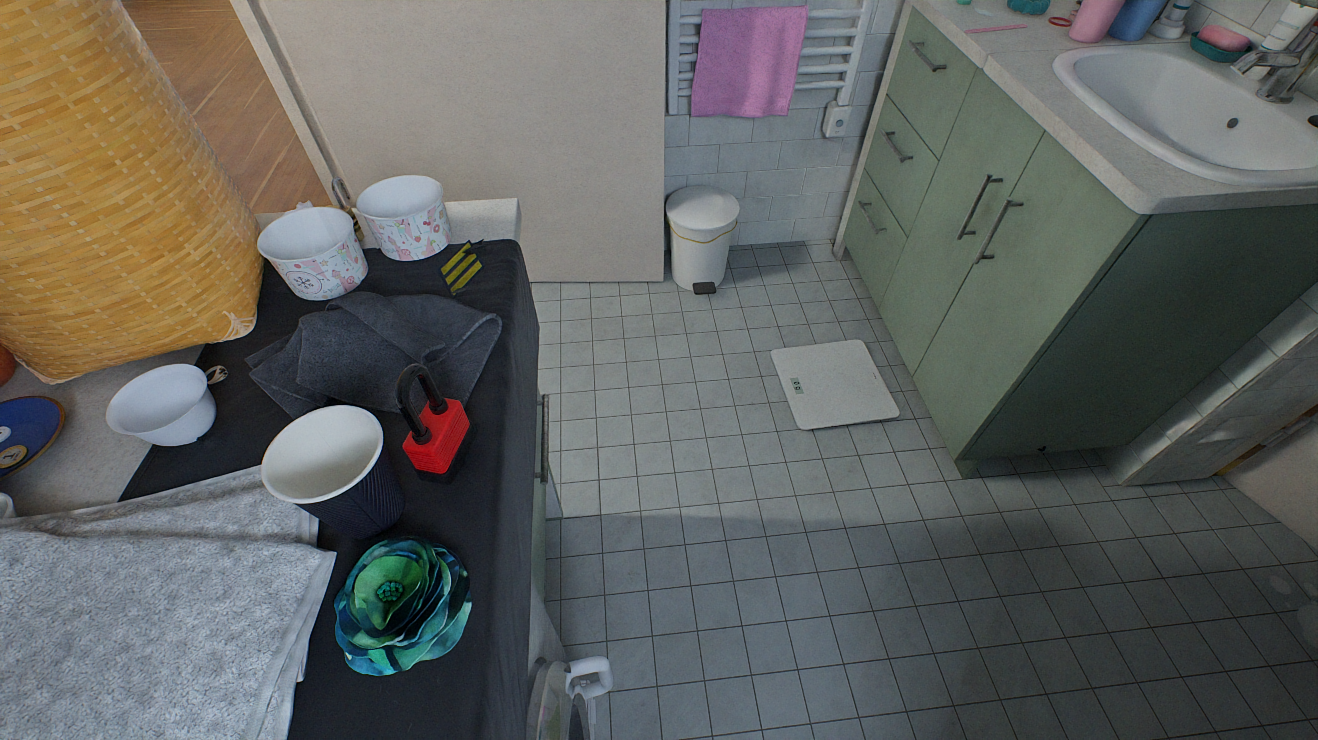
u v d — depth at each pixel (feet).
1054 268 3.451
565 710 2.137
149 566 1.348
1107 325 3.518
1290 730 3.772
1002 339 3.968
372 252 2.236
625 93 4.900
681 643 4.113
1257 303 3.508
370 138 5.206
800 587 4.365
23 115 1.316
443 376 1.832
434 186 2.240
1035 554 4.528
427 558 1.379
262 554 1.366
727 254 6.298
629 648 4.092
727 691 3.919
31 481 1.613
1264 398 3.987
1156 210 2.829
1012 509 4.772
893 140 5.215
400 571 1.366
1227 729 3.778
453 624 1.347
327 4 4.380
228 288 1.867
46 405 1.725
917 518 4.721
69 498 1.579
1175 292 3.347
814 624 4.195
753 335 6.030
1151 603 4.288
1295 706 3.860
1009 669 4.004
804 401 5.383
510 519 1.693
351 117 5.056
